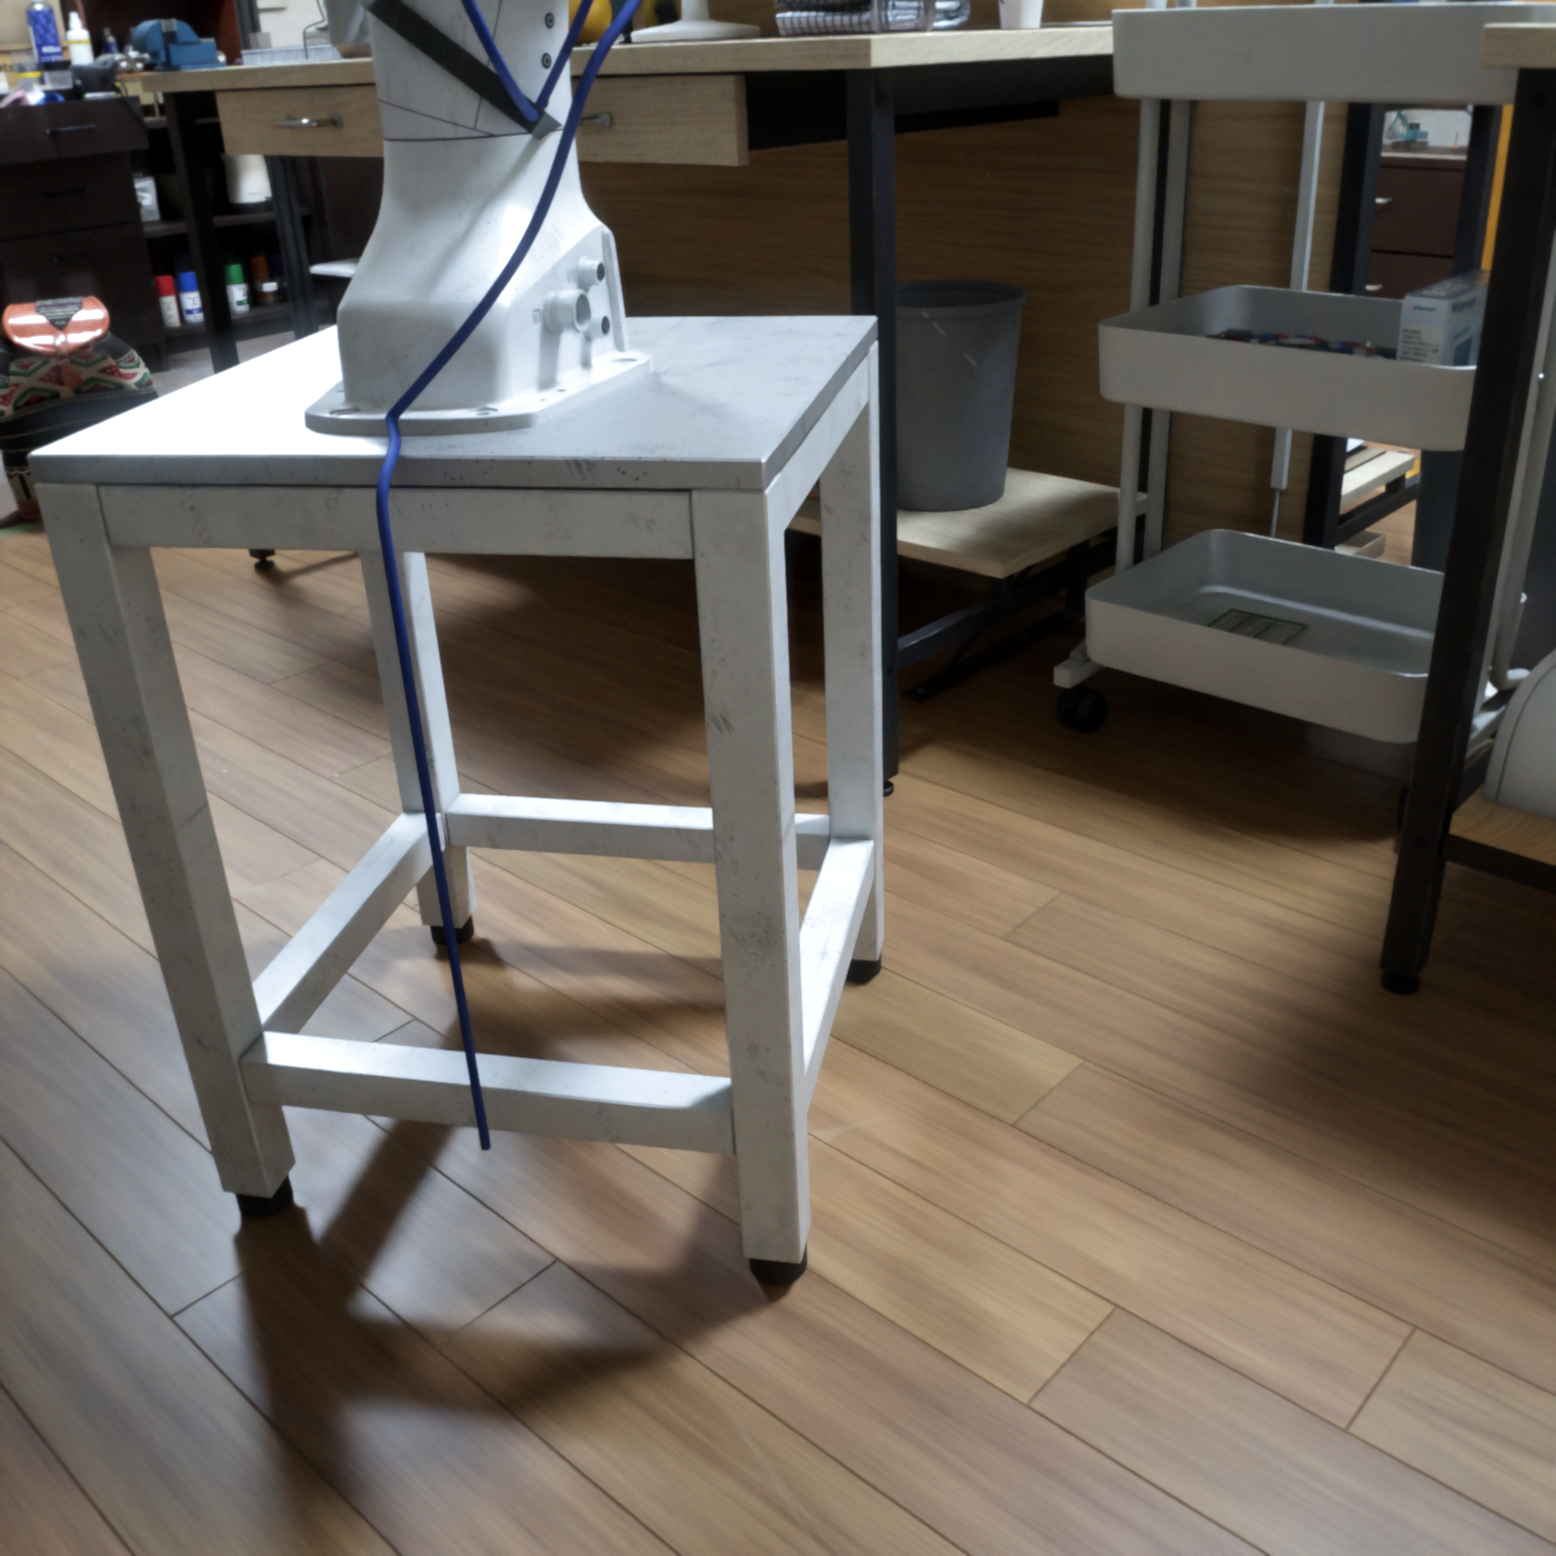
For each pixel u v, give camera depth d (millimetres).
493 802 1285
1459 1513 789
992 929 1330
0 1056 1212
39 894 1447
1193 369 1396
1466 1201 1001
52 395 2543
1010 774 1598
